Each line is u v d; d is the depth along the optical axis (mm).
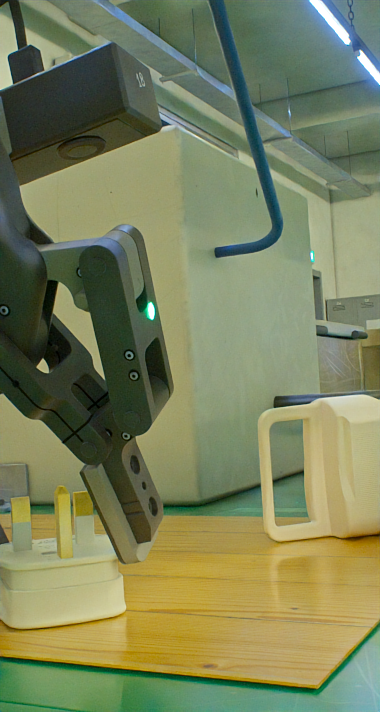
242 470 621
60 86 305
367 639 249
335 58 6904
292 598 295
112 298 247
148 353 273
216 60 6793
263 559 365
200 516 503
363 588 303
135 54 5299
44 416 268
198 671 224
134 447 283
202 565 360
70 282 257
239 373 629
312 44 6592
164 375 274
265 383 674
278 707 200
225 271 620
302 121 7693
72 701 212
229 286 625
